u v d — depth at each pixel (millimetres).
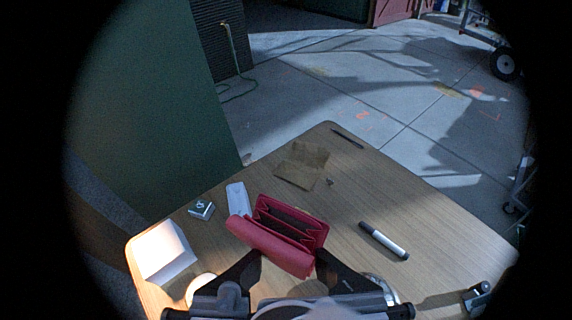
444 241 472
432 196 556
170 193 775
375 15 3584
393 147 1700
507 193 1350
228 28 2206
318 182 603
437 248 462
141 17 424
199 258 470
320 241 241
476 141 1718
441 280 415
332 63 2770
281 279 438
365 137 1790
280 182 608
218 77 2507
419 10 4249
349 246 480
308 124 1932
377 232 482
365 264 451
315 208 548
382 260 455
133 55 461
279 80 2503
